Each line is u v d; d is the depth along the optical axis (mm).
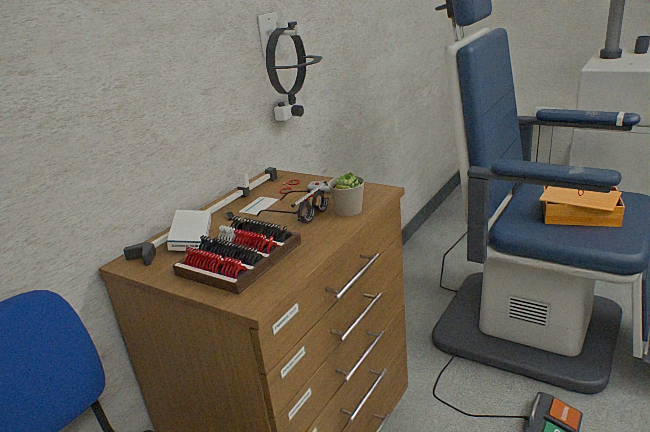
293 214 1378
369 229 1346
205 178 1495
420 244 2765
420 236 2841
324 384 1273
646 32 2601
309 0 1772
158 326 1200
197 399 1251
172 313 1143
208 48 1427
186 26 1353
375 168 2382
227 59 1494
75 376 1134
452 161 3249
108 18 1167
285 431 1154
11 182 1047
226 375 1134
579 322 1804
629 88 1995
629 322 2068
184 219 1297
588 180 1425
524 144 2048
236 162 1594
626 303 2172
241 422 1187
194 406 1274
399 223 1501
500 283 1890
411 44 2494
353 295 1328
